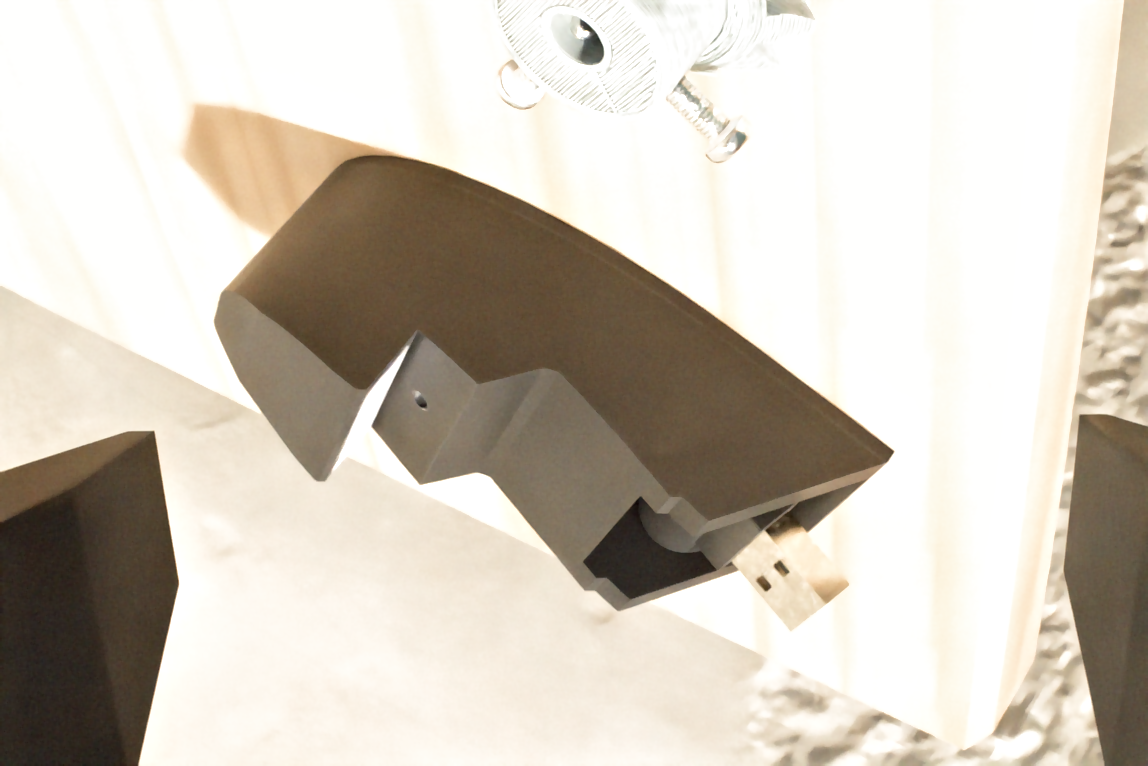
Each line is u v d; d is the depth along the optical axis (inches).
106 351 15.99
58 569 3.53
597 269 9.52
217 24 10.12
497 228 9.62
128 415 15.54
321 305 9.43
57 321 16.27
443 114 9.57
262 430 15.29
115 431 15.46
